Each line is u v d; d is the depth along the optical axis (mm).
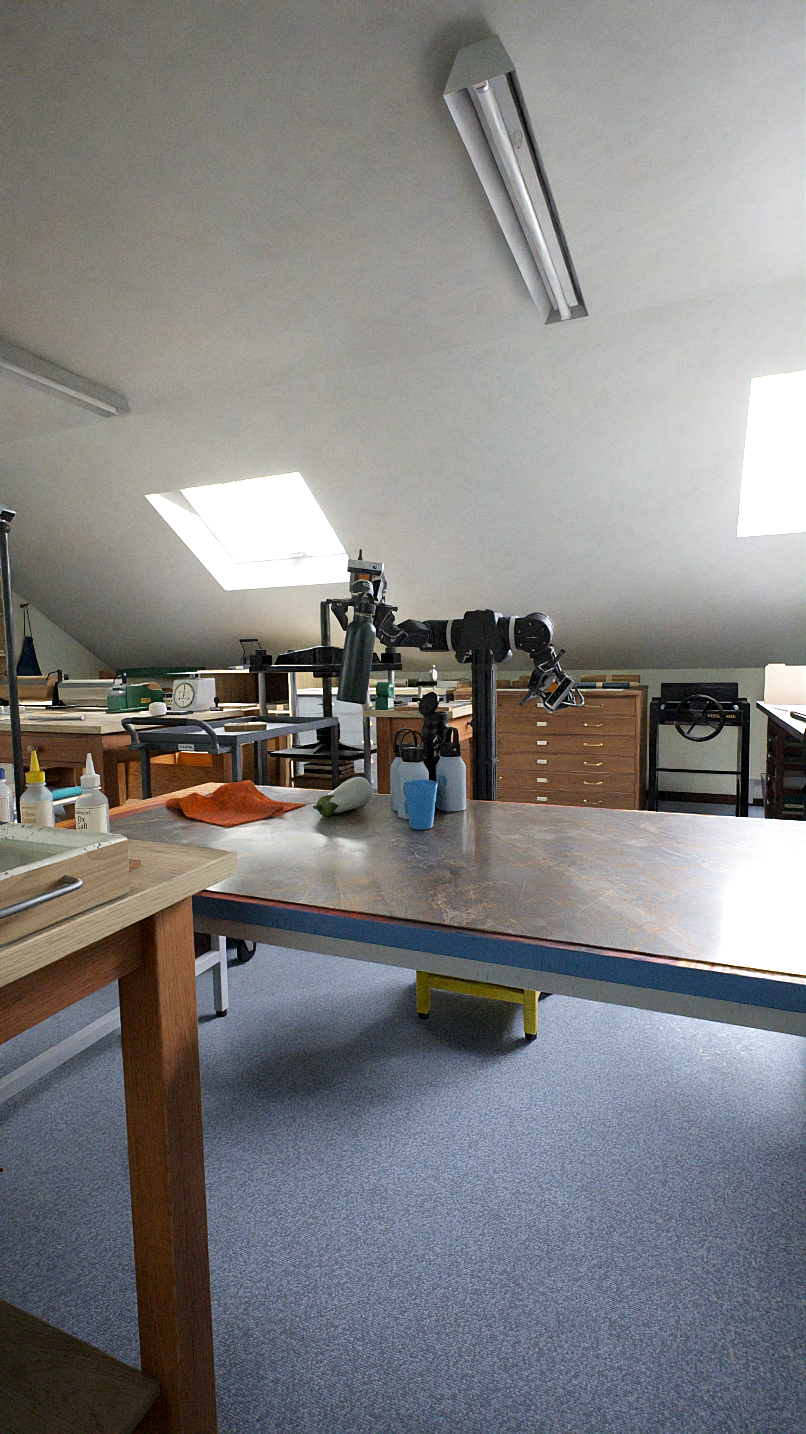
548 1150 1504
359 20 1523
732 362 2942
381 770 3059
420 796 1423
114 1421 797
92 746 2541
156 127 1818
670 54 1623
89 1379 845
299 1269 1219
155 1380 843
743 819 1483
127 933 769
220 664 6483
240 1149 1525
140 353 3141
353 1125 1598
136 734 2444
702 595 4277
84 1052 1920
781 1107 1631
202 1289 867
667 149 1931
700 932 882
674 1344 1071
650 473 3542
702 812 4727
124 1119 1633
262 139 1868
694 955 814
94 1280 1203
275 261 2441
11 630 1413
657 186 2084
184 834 1443
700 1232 1281
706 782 5017
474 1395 1003
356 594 1677
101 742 2521
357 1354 1066
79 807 866
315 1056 1882
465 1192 1390
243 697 6197
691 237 2342
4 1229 1316
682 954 818
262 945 2632
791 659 4657
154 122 1801
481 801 1724
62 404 3732
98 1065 1856
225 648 6181
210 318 2835
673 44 1596
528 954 864
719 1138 1531
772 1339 1076
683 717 4269
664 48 1607
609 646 4955
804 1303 1135
